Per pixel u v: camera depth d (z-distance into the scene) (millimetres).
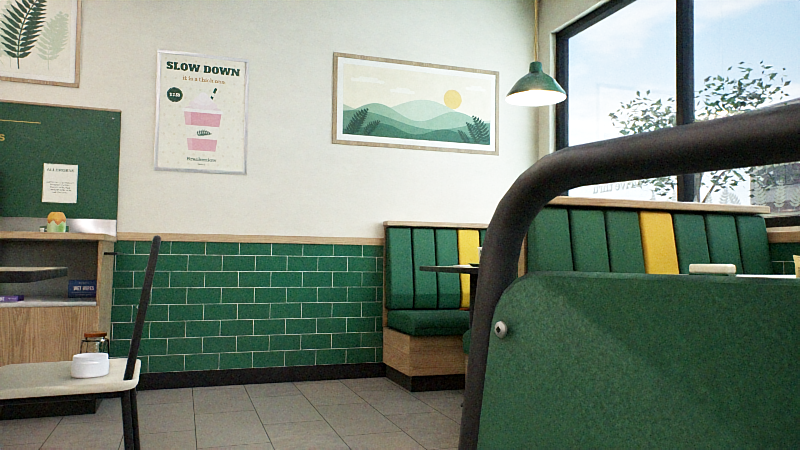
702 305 253
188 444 2689
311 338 4098
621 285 284
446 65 4514
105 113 3766
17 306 3073
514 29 4717
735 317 242
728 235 2763
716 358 247
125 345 3745
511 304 335
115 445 2674
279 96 4124
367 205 4276
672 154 271
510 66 4689
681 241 2675
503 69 4669
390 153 4350
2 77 3619
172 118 3901
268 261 4036
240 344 3954
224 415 3180
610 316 289
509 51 4693
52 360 3090
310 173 4162
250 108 4059
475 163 4555
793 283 226
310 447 2656
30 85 3668
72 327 3125
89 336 1862
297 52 4178
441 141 4474
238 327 3955
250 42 4082
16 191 3599
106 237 3247
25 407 3115
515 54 4708
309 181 4157
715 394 247
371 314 4236
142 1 3886
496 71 4641
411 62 4428
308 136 4171
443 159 4475
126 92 3828
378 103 4337
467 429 342
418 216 4391
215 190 3962
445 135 4486
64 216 3304
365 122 4300
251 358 3971
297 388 3847
